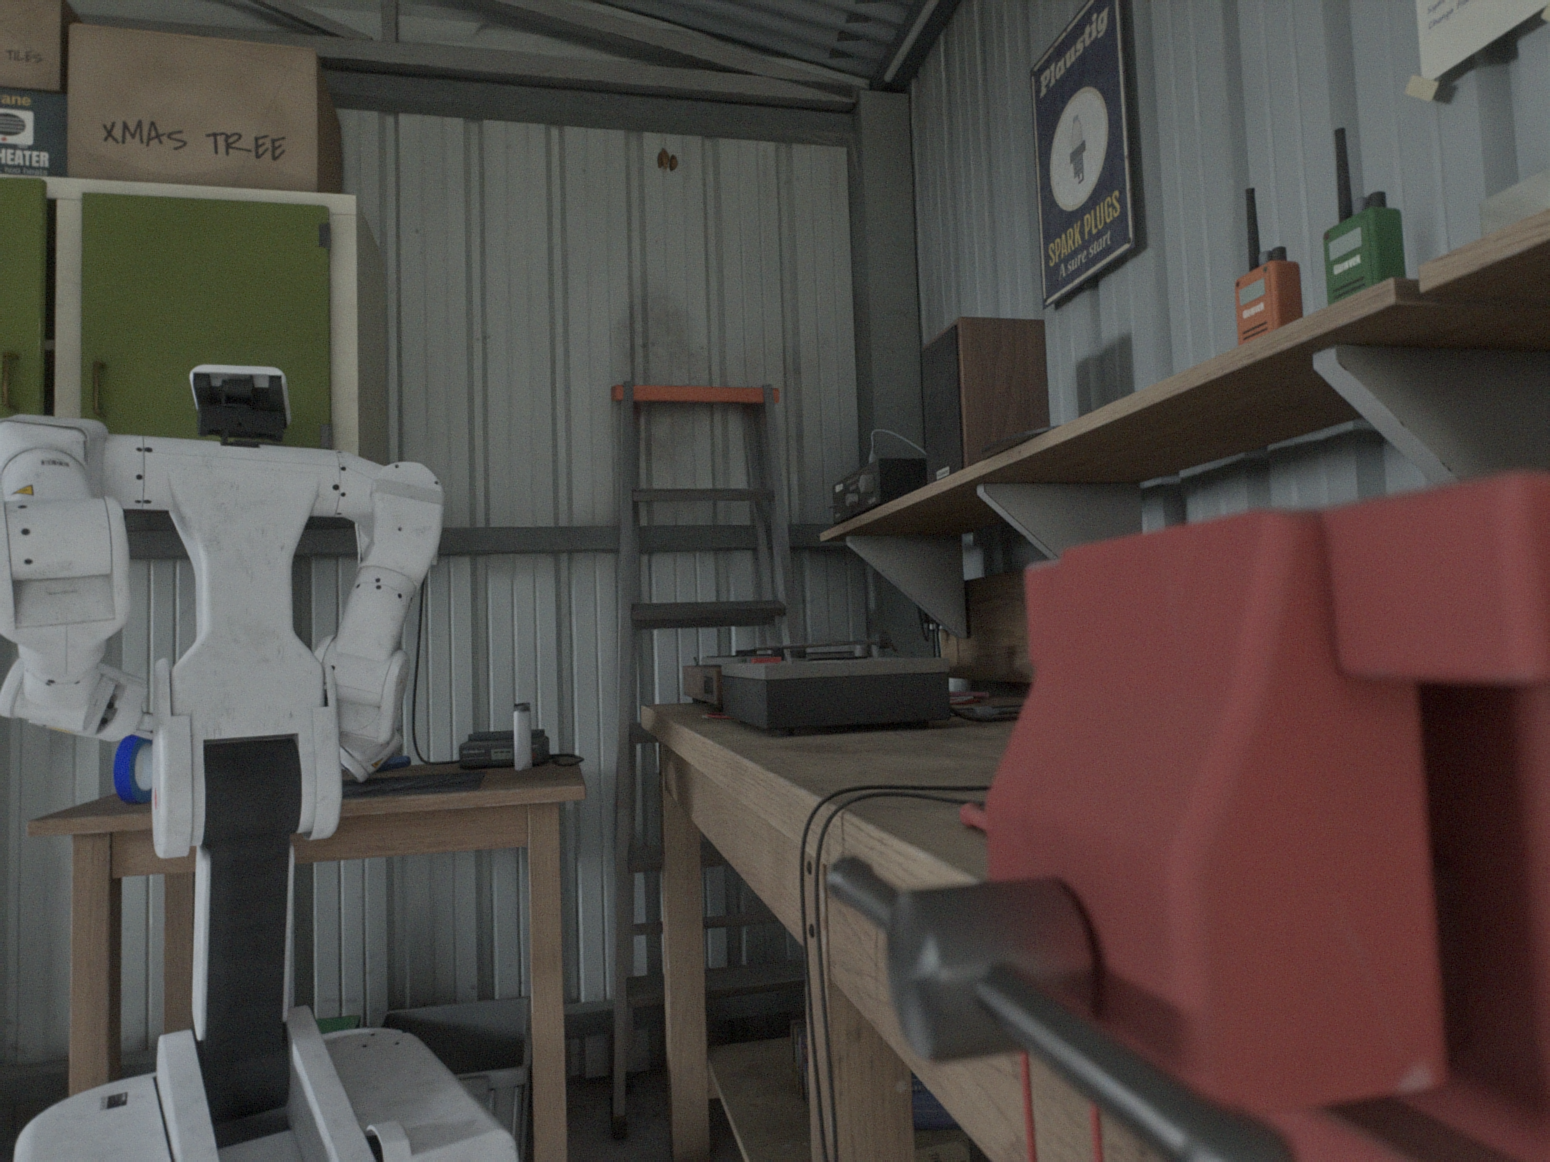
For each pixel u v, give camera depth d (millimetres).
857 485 1921
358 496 1553
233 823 1372
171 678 1369
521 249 2455
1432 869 185
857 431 2611
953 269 2334
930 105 2438
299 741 1436
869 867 258
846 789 697
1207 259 1442
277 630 1448
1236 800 159
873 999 711
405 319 2384
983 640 2035
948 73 2362
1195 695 172
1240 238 1388
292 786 1407
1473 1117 183
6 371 1734
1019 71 1986
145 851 1666
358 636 1503
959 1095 562
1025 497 1430
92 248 1847
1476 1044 182
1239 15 1364
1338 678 164
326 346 1924
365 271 2063
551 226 2494
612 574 2447
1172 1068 158
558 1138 1768
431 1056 1529
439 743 2333
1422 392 801
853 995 758
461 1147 1252
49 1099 2055
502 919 2336
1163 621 187
